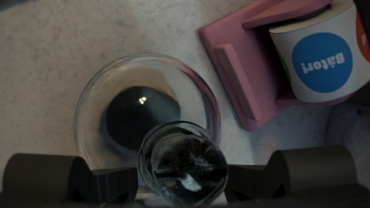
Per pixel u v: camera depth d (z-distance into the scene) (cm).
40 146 23.2
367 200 6.6
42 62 22.5
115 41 23.8
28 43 22.0
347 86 20.4
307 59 20.7
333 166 8.0
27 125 22.8
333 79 20.4
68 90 23.3
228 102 27.0
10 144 22.5
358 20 20.2
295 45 20.8
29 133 22.9
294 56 21.3
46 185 7.8
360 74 20.3
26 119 22.7
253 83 26.1
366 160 24.7
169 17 24.7
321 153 8.3
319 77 20.8
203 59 25.9
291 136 29.3
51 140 23.4
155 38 24.7
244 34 25.3
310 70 21.0
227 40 25.0
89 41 23.3
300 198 7.2
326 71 20.4
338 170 7.9
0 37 21.3
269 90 26.6
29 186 7.8
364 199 6.6
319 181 7.8
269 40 26.0
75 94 23.5
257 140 28.3
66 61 23.0
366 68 20.4
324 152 8.3
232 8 26.1
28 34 21.9
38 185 7.8
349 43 19.6
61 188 7.8
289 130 29.2
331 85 20.7
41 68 22.6
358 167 25.5
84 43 23.2
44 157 8.4
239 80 23.8
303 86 22.1
